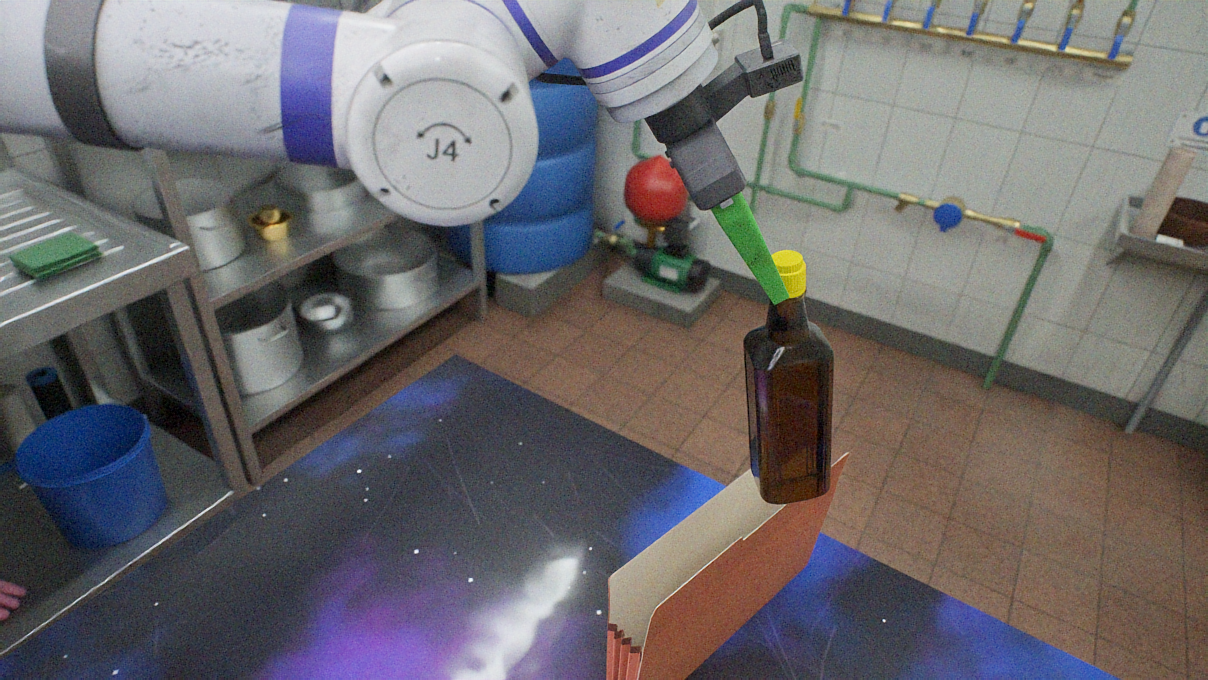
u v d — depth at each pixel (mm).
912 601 1080
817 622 1044
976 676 989
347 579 1064
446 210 411
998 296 2640
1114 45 2059
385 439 1300
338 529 1136
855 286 2908
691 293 3049
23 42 361
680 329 2974
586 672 967
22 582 1669
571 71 2607
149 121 388
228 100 386
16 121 384
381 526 1145
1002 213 2506
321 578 1064
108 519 1710
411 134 385
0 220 1628
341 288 2641
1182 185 2211
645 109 552
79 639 970
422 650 981
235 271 1988
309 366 2348
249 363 2164
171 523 1823
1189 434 2523
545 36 512
